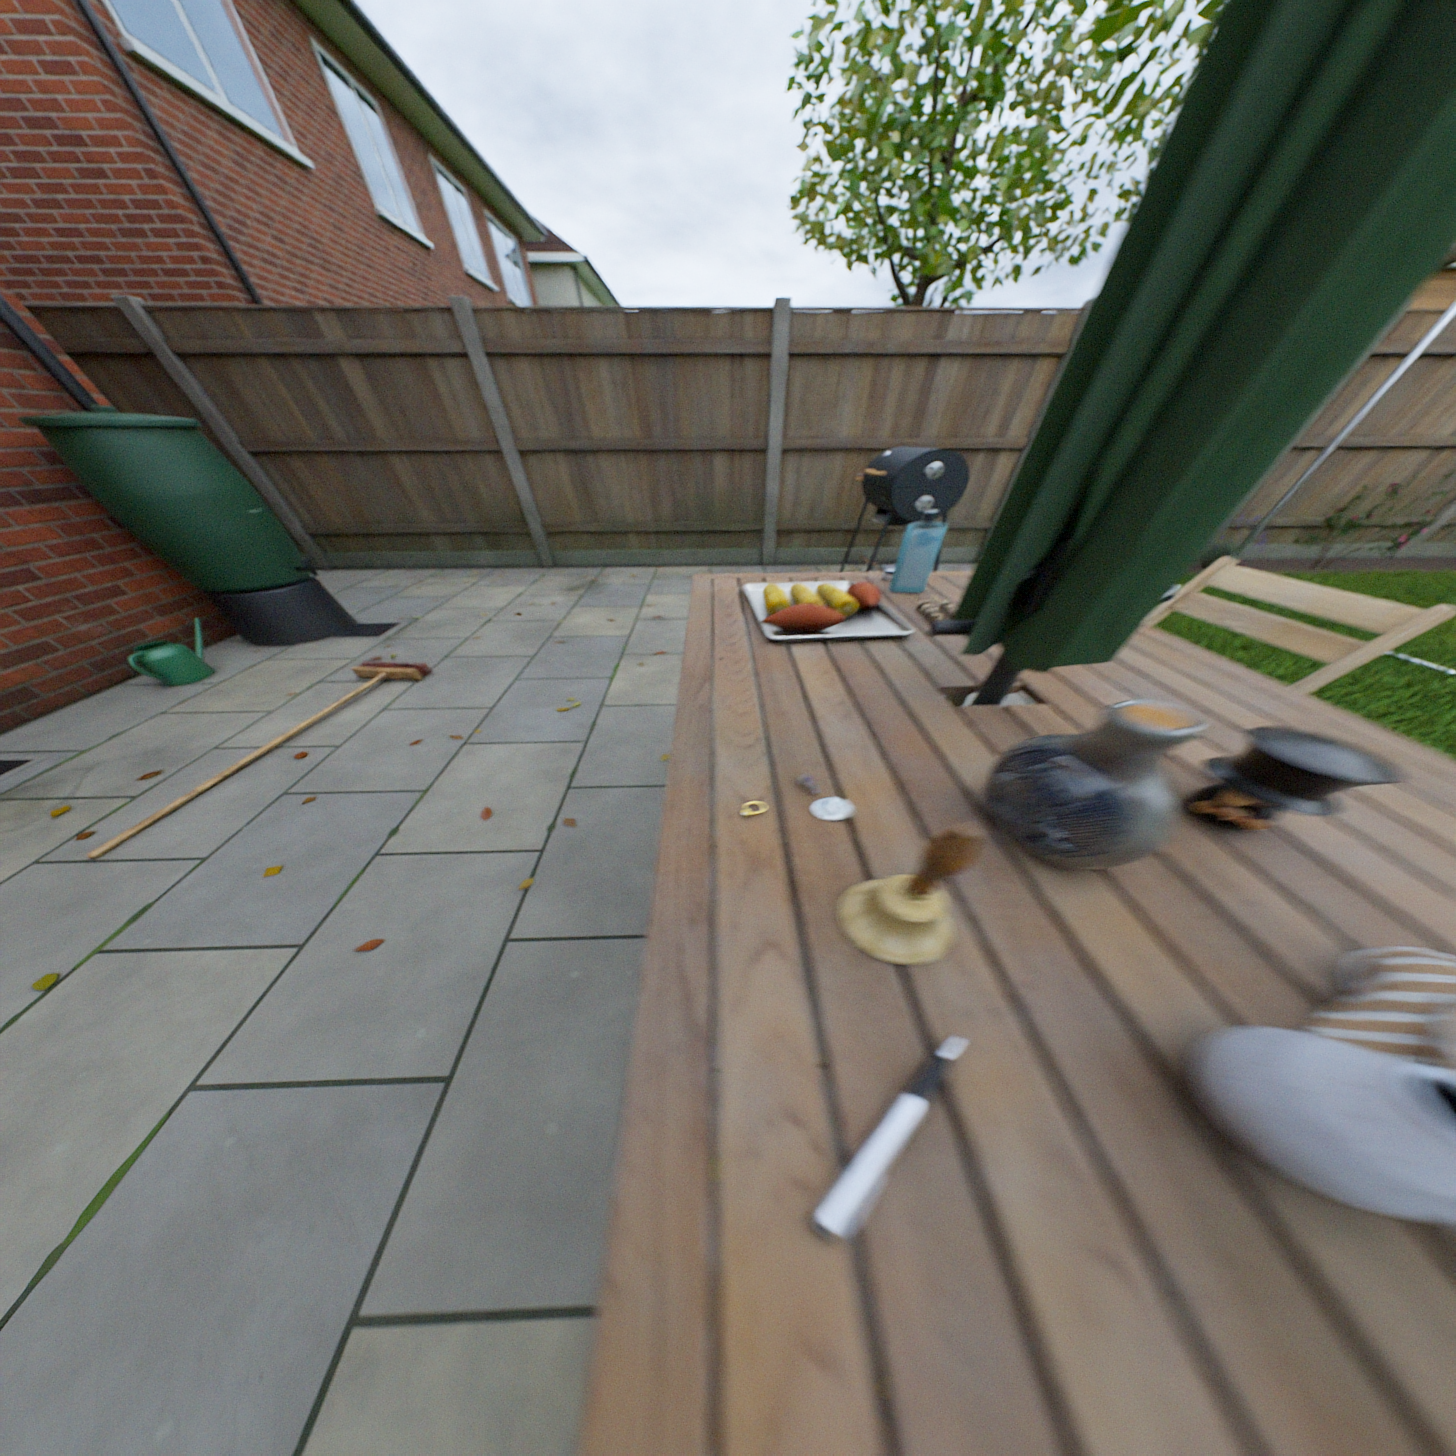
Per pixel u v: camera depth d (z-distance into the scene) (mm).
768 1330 188
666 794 467
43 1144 724
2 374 1756
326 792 1436
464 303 2579
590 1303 590
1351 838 414
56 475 1892
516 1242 635
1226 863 390
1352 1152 188
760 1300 194
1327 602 905
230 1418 522
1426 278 286
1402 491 3590
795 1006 294
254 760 1576
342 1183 686
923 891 287
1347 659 855
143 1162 706
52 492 1879
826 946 329
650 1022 286
